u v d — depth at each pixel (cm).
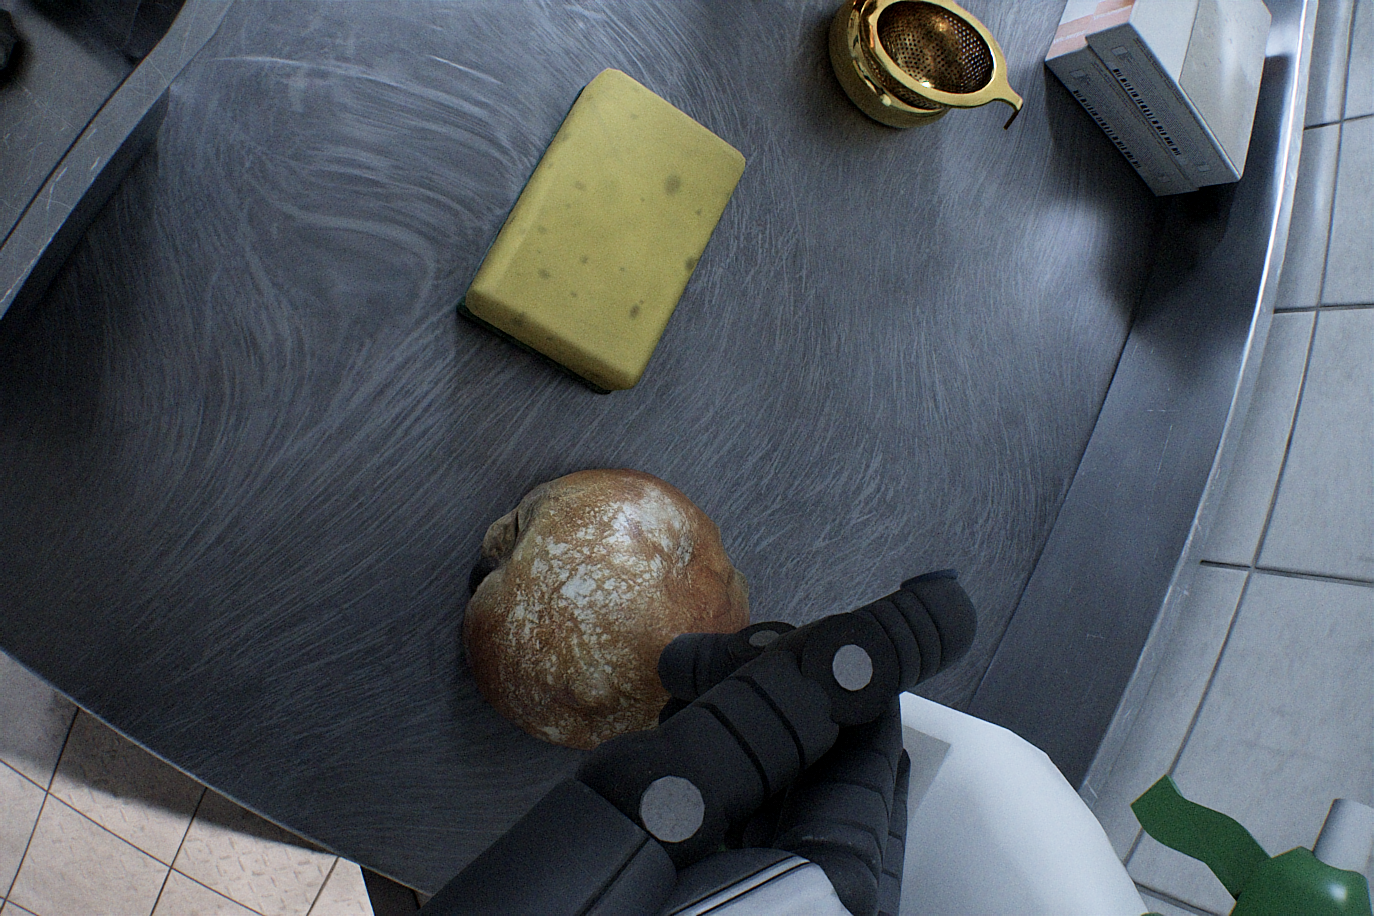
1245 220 42.9
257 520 29.6
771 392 37.8
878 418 40.1
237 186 28.7
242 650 29.5
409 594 32.0
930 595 20.3
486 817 33.4
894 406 40.5
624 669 28.9
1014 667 42.0
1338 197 40.3
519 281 29.9
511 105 32.8
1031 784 24.6
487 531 32.6
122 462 27.5
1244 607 35.4
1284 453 37.5
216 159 28.3
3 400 25.3
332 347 30.5
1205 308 42.9
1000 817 23.9
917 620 19.9
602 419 34.8
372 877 100.6
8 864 93.4
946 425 41.8
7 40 22.7
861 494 39.9
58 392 26.3
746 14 36.7
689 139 32.2
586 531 29.6
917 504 41.2
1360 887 15.1
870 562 40.2
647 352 31.9
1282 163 41.8
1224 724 33.1
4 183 24.6
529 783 34.1
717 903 15.3
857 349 39.5
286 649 30.1
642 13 34.8
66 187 18.0
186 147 27.8
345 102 30.2
